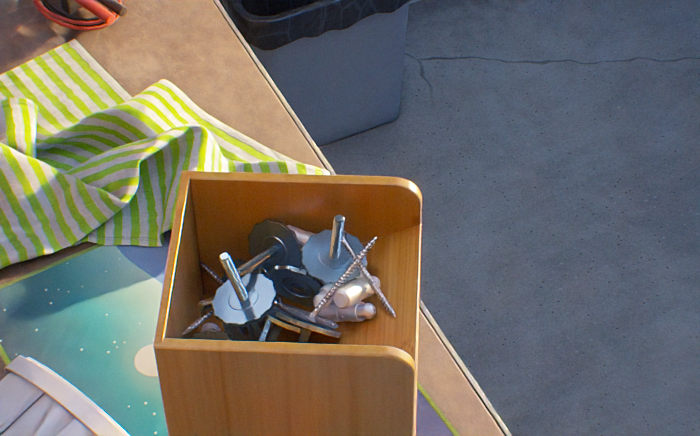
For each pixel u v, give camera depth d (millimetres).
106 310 1283
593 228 2515
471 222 2525
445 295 2431
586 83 2726
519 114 2679
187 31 1499
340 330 971
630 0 2864
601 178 2583
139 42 1490
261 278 973
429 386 1234
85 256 1319
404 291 965
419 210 985
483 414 1217
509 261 2473
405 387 907
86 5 1485
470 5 2857
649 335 2377
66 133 1376
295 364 896
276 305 999
